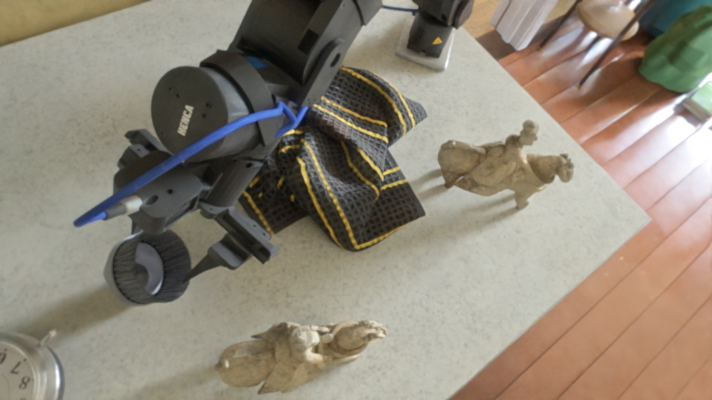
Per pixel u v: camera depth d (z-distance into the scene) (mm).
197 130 286
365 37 696
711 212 1650
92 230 496
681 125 1832
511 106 678
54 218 496
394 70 674
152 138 405
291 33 311
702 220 1626
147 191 303
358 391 464
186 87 283
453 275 539
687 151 1771
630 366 1334
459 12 583
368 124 596
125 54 611
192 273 418
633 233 608
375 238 532
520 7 1753
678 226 1598
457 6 579
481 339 509
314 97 346
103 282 474
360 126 592
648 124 1805
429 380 480
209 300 482
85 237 492
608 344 1355
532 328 1341
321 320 491
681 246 1560
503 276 548
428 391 475
